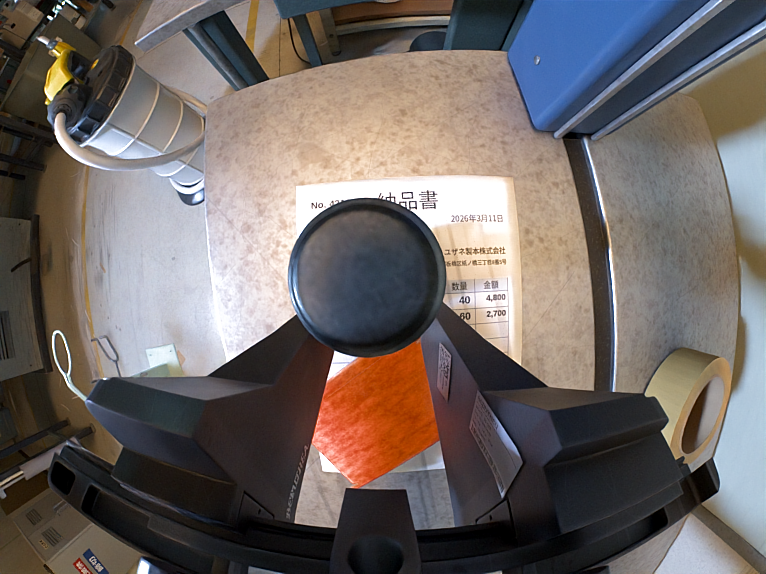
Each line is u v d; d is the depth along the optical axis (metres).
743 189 0.154
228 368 0.056
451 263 0.180
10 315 0.689
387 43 0.877
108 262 0.943
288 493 0.062
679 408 0.139
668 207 0.175
